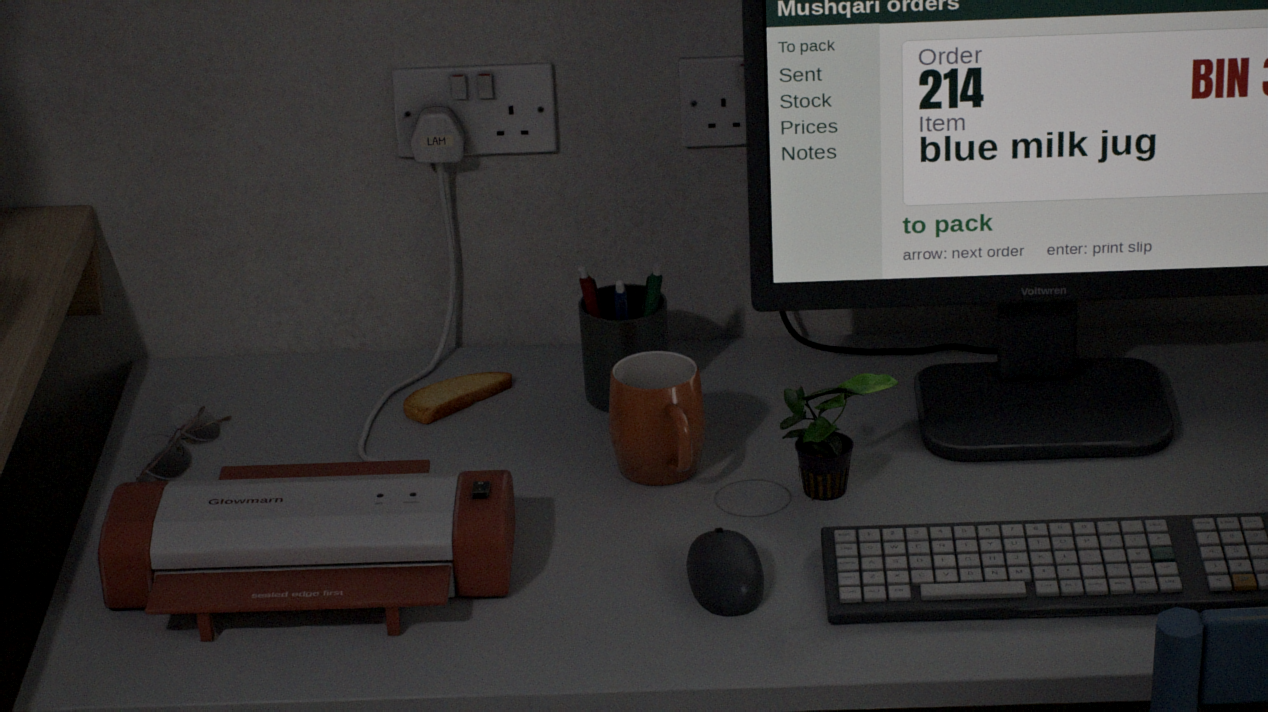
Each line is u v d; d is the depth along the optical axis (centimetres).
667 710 245.3
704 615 254.1
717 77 287.2
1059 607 250.6
